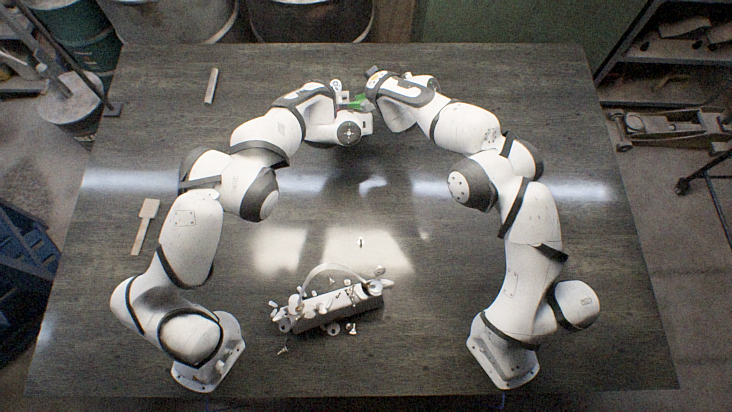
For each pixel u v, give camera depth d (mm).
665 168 2257
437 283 1254
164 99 1518
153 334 825
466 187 813
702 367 1847
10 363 1830
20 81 2312
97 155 1422
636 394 1802
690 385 1817
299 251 1290
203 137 1453
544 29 1785
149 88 1538
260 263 1274
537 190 778
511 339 830
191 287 803
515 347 844
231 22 1852
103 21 1979
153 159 1417
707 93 2467
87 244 1293
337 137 1115
